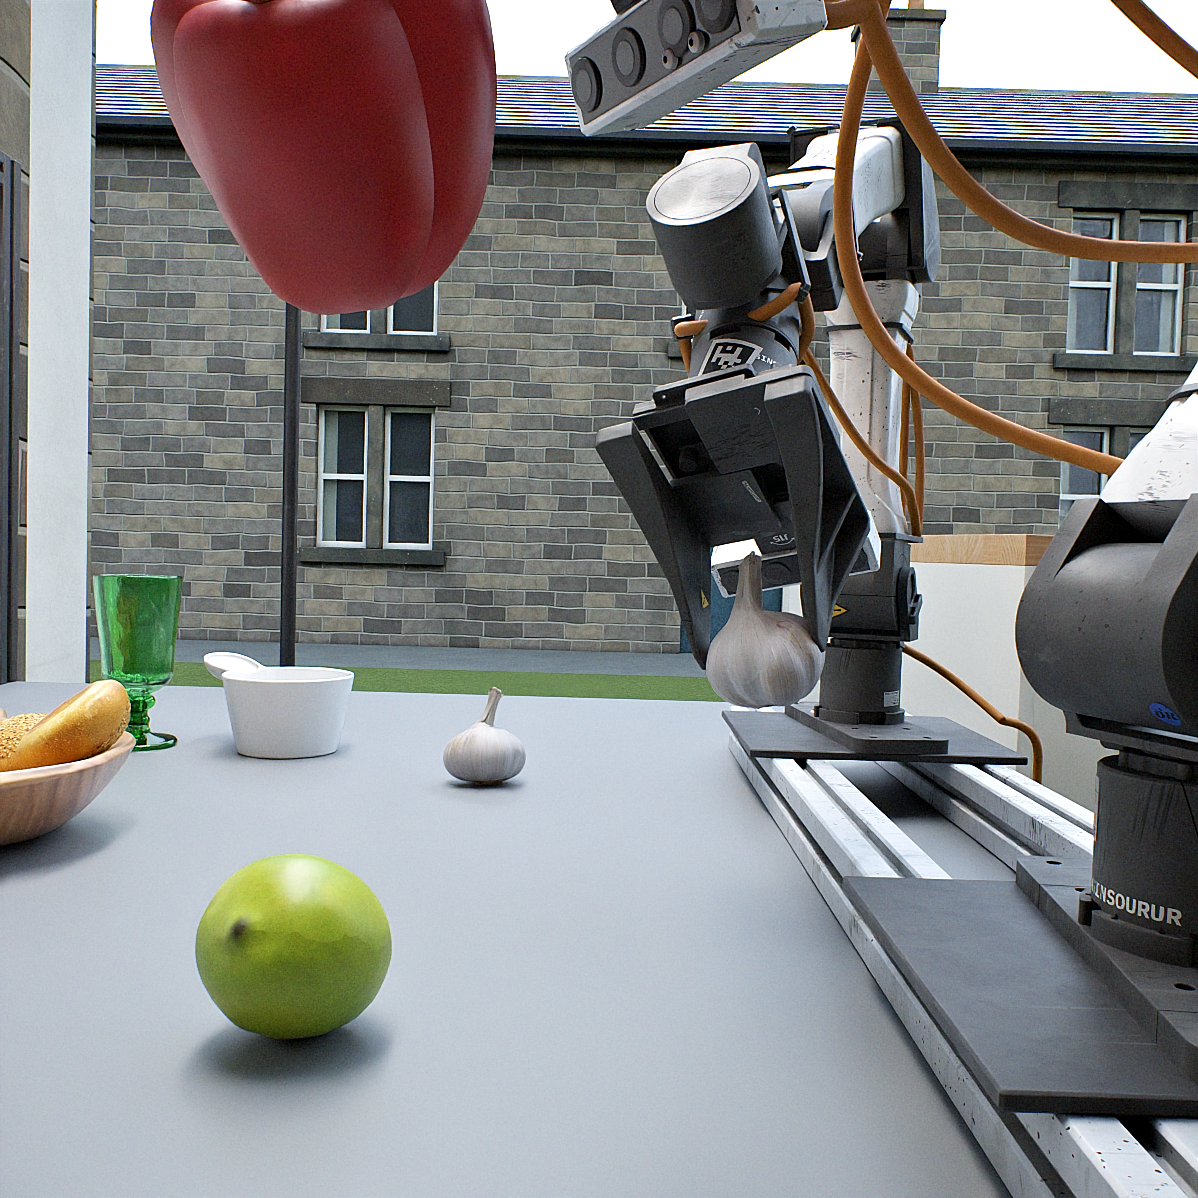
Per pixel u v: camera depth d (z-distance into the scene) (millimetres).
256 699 947
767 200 586
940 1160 348
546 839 720
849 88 426
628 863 670
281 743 956
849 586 851
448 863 659
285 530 1362
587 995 469
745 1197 325
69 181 2087
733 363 563
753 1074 402
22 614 1961
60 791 635
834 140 786
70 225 2096
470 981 481
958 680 928
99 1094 374
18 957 494
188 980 473
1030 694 1379
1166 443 390
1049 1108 295
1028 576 1370
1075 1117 295
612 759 1002
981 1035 329
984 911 446
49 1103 368
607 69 329
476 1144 350
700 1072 403
